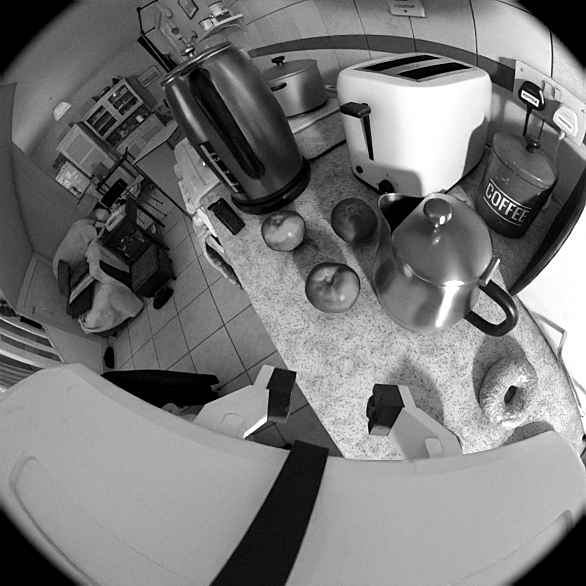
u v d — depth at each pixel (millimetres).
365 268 295
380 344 253
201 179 539
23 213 982
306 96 456
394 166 244
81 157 2482
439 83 134
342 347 267
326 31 347
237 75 188
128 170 3514
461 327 224
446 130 176
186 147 724
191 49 160
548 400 135
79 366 51
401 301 194
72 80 1043
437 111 154
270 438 1092
